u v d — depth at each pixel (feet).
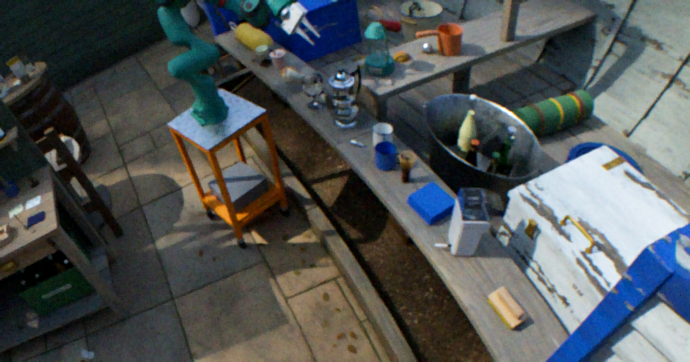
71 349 8.863
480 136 3.817
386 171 4.098
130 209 10.139
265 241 7.765
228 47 6.963
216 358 7.136
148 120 11.759
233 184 7.490
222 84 10.506
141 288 8.746
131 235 9.668
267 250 7.644
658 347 1.145
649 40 2.196
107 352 8.371
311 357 6.254
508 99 3.983
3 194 7.753
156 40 14.115
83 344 8.773
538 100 3.681
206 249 8.397
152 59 13.743
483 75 4.369
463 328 4.817
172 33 5.342
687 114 2.043
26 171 7.620
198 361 7.284
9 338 8.989
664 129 2.358
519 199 2.666
